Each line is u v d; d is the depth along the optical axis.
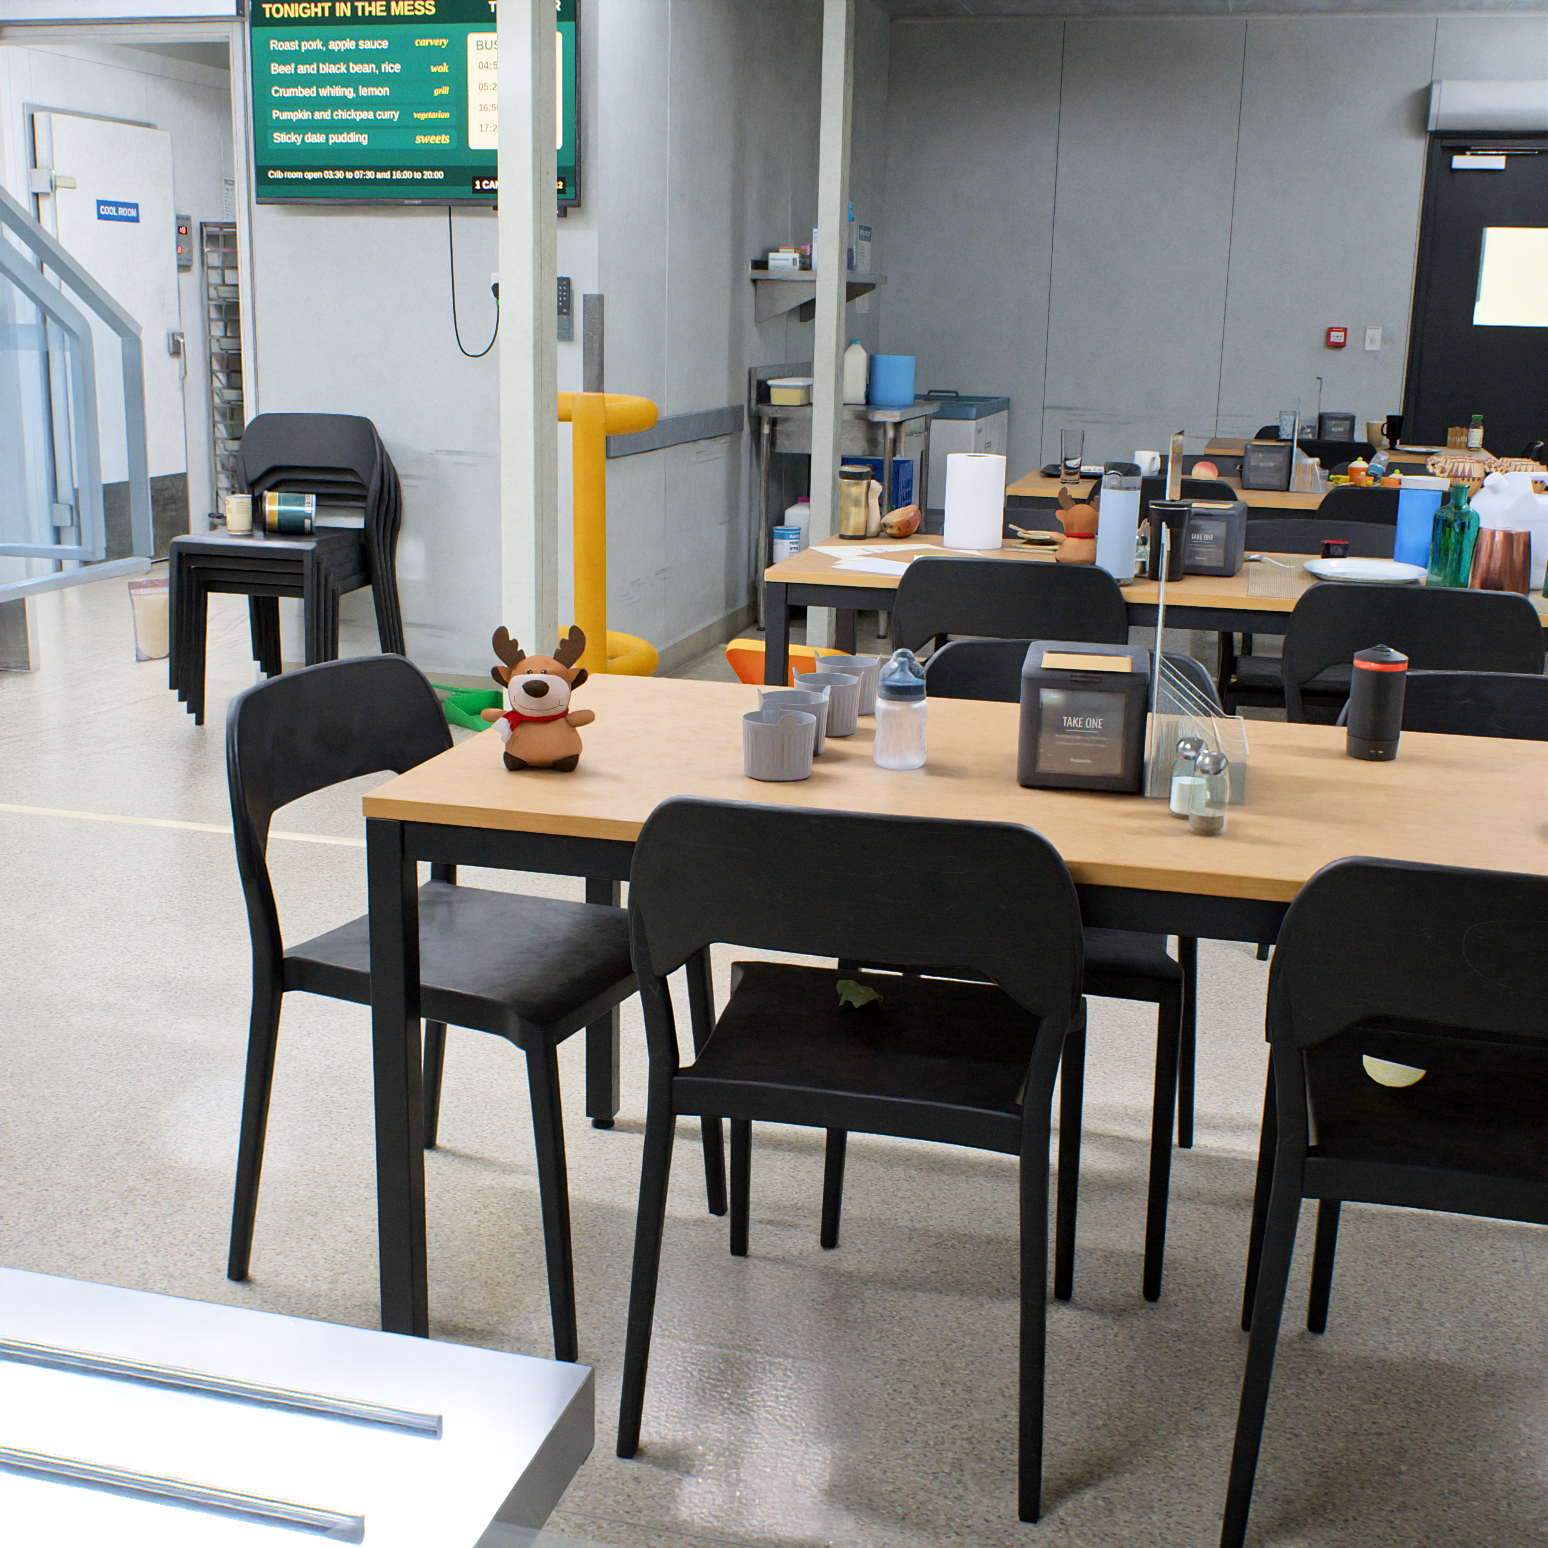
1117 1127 3.128
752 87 7.262
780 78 7.637
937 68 9.526
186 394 9.647
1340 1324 2.529
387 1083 2.279
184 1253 2.647
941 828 1.923
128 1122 3.060
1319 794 2.301
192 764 5.386
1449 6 8.775
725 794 2.238
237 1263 2.569
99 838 4.640
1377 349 9.293
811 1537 2.067
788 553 7.772
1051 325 9.672
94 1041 3.386
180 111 9.377
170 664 5.698
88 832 4.689
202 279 9.601
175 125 9.346
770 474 8.004
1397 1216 2.837
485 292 5.919
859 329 9.438
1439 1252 2.730
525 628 4.333
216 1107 3.124
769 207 7.640
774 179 7.677
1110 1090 3.276
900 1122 2.095
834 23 6.723
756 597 7.951
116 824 4.765
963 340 9.801
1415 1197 1.954
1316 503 5.949
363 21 5.726
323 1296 2.542
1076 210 9.513
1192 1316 2.542
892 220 9.754
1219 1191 2.907
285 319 6.110
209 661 6.892
